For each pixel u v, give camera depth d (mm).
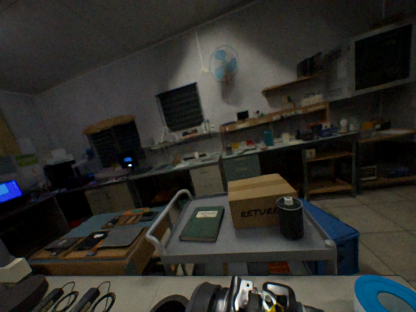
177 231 679
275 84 2153
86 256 625
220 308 254
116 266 598
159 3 1688
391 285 290
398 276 364
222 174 2210
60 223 2661
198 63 2272
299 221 464
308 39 1954
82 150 3101
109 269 611
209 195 916
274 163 2439
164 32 2173
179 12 1883
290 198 487
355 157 1633
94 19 1683
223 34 2117
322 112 2053
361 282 305
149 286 497
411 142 1716
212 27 2120
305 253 425
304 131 1813
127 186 2264
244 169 1884
